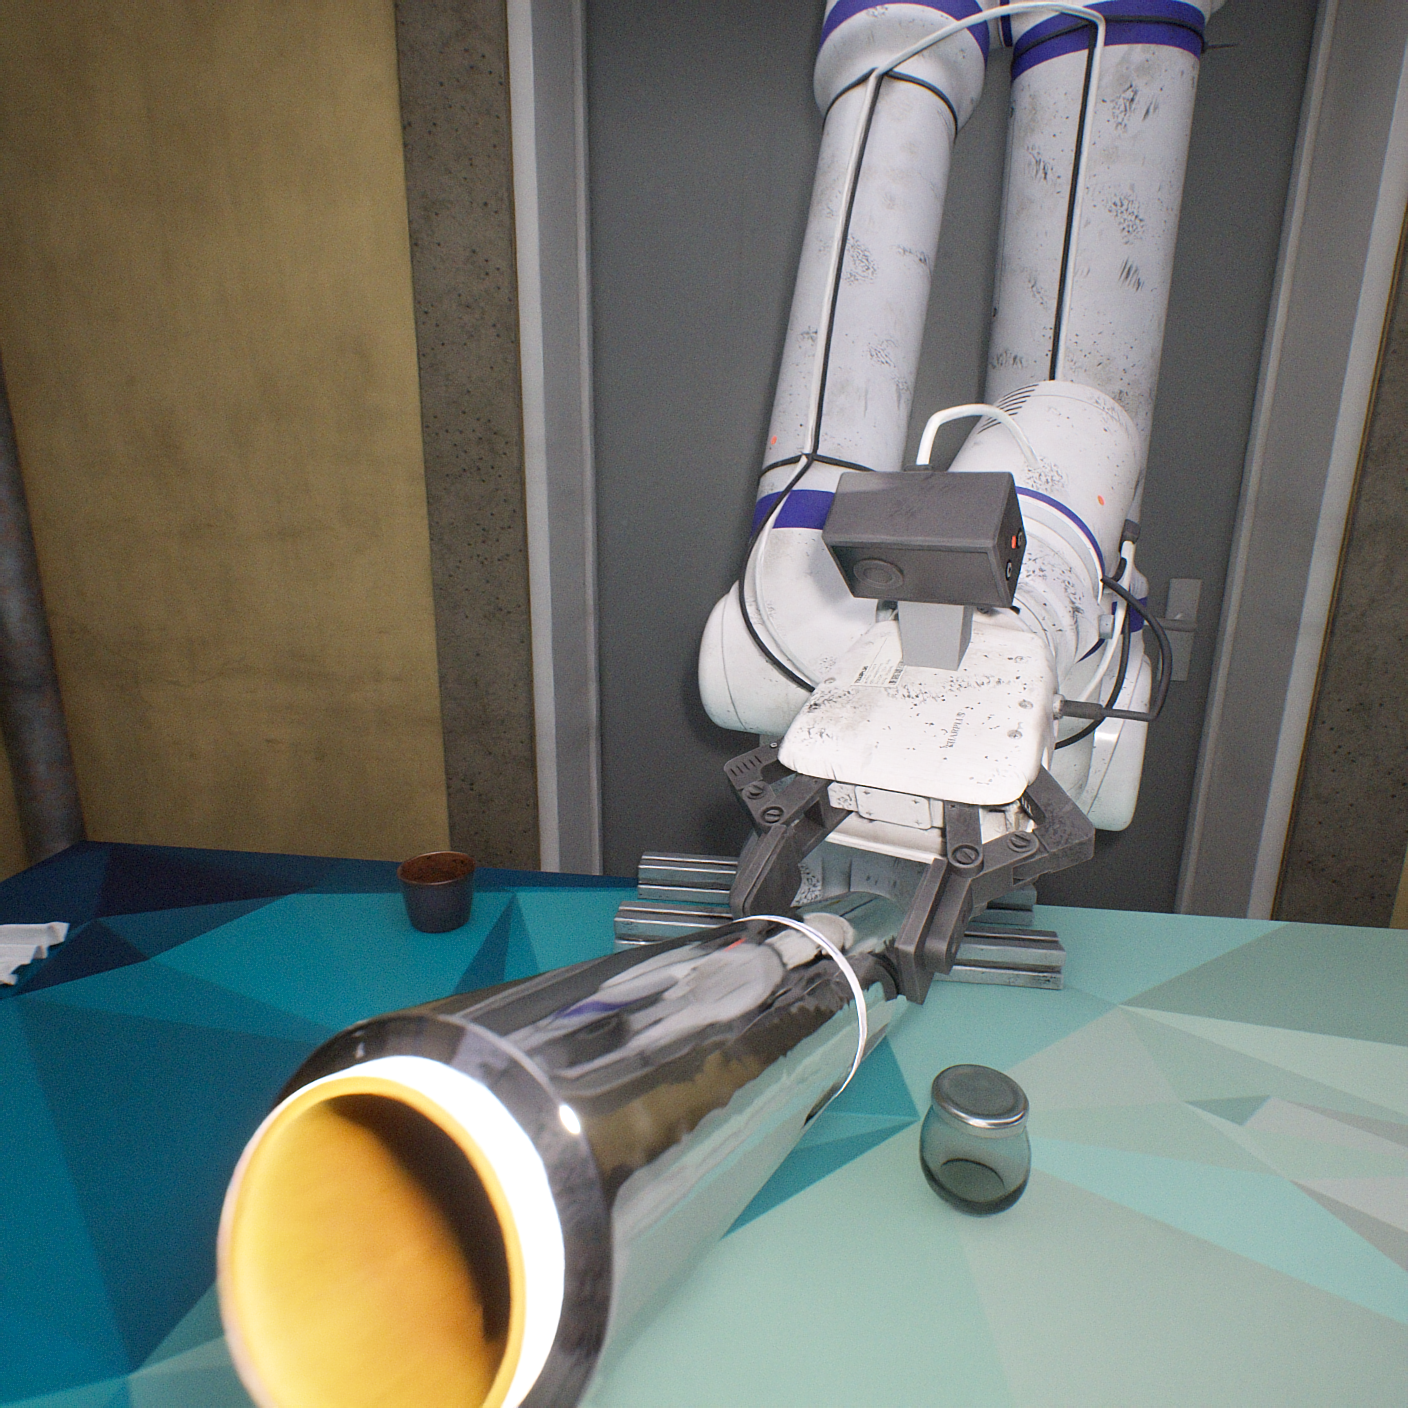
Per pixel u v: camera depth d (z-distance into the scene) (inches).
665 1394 19.00
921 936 11.73
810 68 48.25
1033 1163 25.30
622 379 53.80
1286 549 45.70
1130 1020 31.78
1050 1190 24.37
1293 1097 28.01
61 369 50.28
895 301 24.68
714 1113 5.42
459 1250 5.53
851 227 24.95
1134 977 34.42
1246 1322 20.69
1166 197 25.97
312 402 48.60
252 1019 31.43
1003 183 28.08
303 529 50.53
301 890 40.71
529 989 5.24
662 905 36.27
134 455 50.93
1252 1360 19.82
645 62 49.36
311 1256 4.71
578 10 48.16
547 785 52.27
